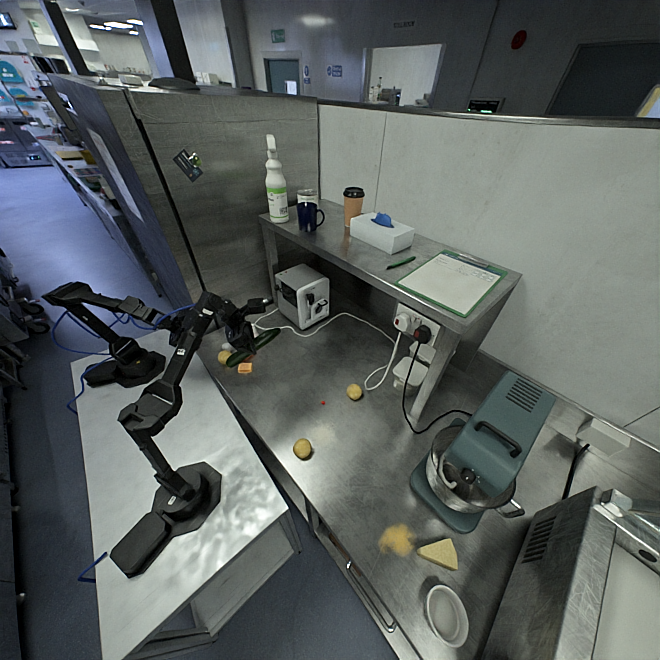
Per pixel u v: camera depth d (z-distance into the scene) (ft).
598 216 2.321
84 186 9.623
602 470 3.031
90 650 3.984
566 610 1.590
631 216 2.202
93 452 3.236
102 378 3.880
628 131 2.040
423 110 2.882
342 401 3.551
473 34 8.380
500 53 8.138
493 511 2.689
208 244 3.715
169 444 3.315
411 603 2.212
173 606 2.349
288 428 3.253
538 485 2.882
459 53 8.771
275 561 4.245
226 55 15.022
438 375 2.736
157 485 2.988
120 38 35.697
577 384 3.042
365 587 3.899
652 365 2.533
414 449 3.111
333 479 2.850
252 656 3.931
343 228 3.587
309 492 2.753
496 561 2.421
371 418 3.383
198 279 3.876
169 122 2.812
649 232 2.178
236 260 4.140
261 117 3.357
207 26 15.107
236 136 3.277
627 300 2.437
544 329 3.015
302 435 3.194
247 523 2.754
